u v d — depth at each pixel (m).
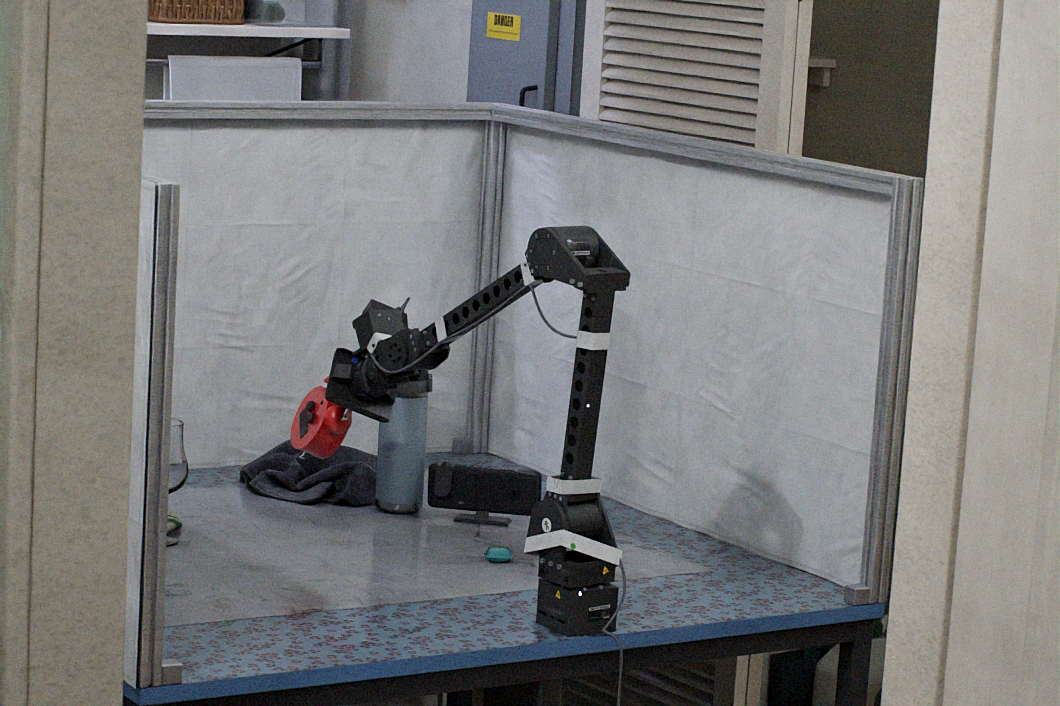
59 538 2.060
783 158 4.326
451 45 5.826
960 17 2.618
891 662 2.739
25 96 1.975
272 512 4.558
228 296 4.840
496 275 5.099
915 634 2.707
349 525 4.500
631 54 5.005
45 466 2.043
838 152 6.327
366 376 4.272
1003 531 2.531
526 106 5.381
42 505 2.047
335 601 4.016
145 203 3.446
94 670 2.094
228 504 4.597
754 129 4.755
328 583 4.117
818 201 4.313
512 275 3.999
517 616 3.998
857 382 4.245
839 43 6.308
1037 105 2.472
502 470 4.563
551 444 4.973
